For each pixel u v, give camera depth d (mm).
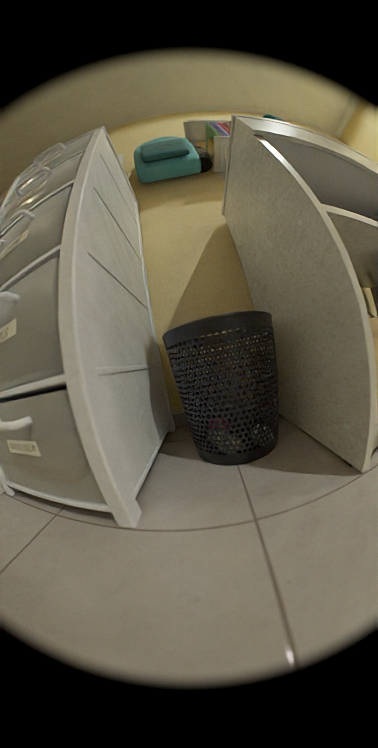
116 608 54
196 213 575
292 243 241
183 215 579
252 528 154
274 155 143
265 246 341
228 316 274
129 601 66
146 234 592
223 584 86
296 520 142
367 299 539
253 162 204
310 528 121
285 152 177
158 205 583
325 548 86
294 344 345
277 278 342
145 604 65
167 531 174
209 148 447
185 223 580
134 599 69
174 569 112
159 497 250
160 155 403
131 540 157
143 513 212
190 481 286
